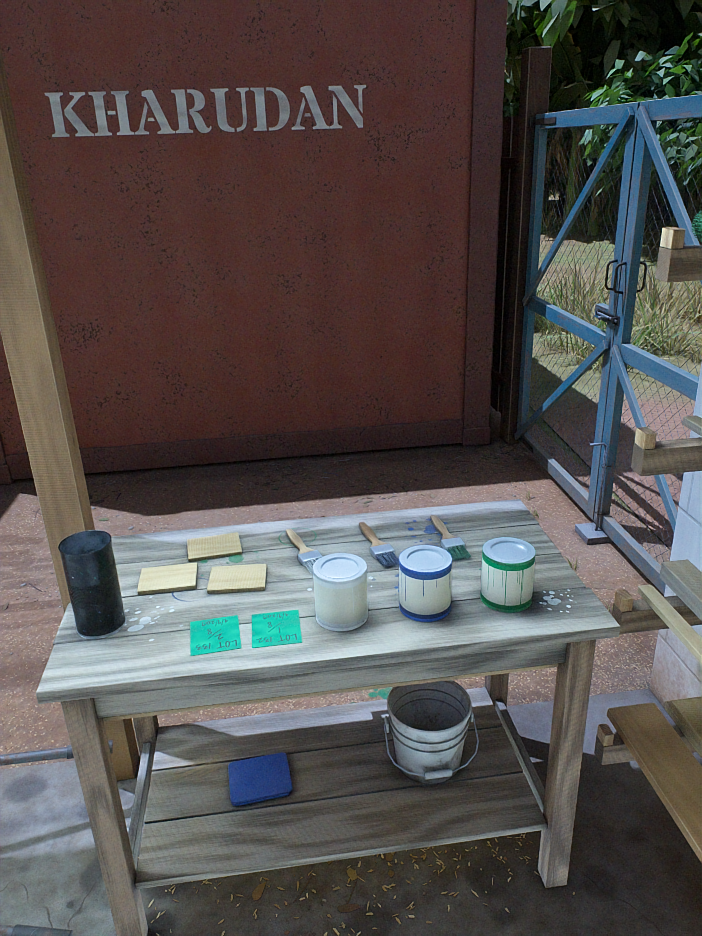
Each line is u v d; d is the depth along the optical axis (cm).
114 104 356.1
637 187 284.9
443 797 184.4
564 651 155.6
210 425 426.0
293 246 394.8
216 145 370.5
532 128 381.8
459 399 441.2
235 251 391.7
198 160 370.8
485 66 369.6
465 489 394.7
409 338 422.1
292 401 428.6
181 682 139.4
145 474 426.6
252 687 148.1
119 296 392.4
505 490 392.1
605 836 195.4
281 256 395.9
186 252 387.6
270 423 430.6
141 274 388.3
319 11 354.0
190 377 414.8
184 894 183.9
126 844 161.3
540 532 185.4
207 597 163.1
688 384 262.0
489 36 364.6
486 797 183.9
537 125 376.3
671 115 258.7
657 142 266.8
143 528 365.2
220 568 171.9
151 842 175.0
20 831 202.7
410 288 410.9
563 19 1145.3
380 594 162.1
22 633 287.7
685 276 137.2
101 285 388.0
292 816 180.5
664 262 137.4
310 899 181.7
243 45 353.9
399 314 417.3
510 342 431.3
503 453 438.7
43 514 182.0
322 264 399.3
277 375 420.3
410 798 184.4
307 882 185.8
